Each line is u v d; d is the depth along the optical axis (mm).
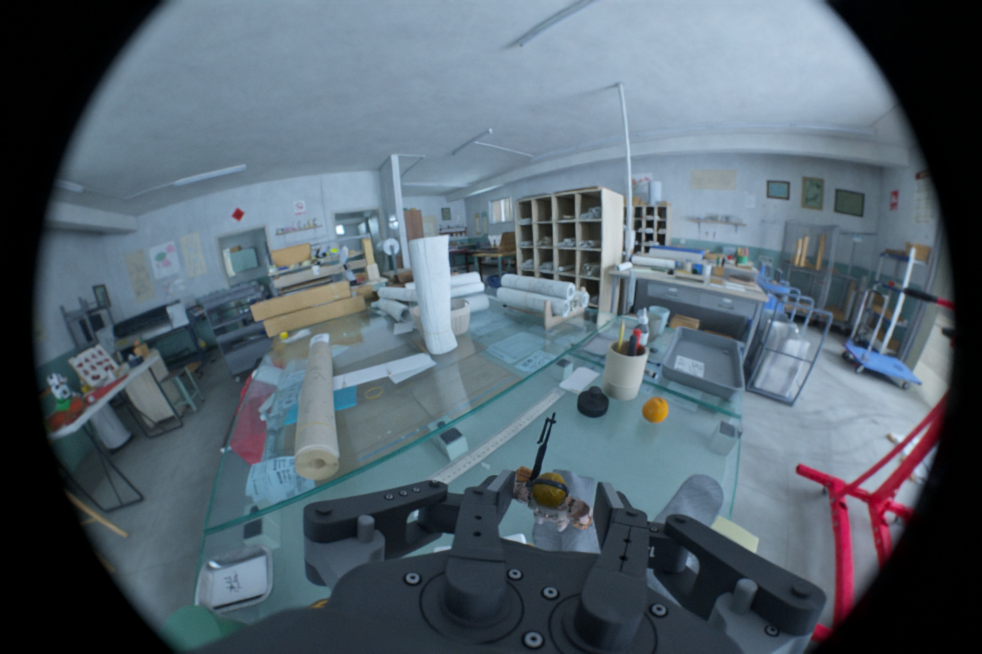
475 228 9063
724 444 294
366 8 658
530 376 555
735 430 295
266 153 2012
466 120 2676
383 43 1028
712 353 523
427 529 72
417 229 4311
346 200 4014
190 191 1765
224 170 1812
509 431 392
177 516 422
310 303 1061
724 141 2101
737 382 370
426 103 2093
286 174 2929
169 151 854
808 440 655
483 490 82
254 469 294
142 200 1096
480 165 4983
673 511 197
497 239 5724
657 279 1692
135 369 668
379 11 714
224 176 1980
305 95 1319
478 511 60
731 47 654
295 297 1009
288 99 1263
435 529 72
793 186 1820
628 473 327
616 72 1474
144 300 1653
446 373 683
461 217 9215
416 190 6818
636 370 400
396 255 4310
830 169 1180
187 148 1016
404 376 583
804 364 1251
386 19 800
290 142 2029
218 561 101
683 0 466
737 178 2570
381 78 1463
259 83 893
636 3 626
